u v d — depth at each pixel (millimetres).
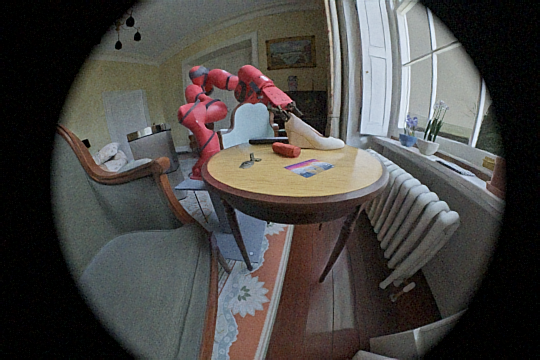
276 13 1561
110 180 256
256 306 437
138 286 148
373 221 681
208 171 313
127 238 267
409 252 364
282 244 767
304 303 445
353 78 841
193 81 556
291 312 412
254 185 237
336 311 387
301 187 225
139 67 1905
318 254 685
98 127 1387
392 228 476
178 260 246
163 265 218
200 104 479
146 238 286
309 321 368
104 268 141
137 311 104
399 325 238
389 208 547
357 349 219
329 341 277
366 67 701
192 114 462
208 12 1305
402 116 756
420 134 562
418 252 283
